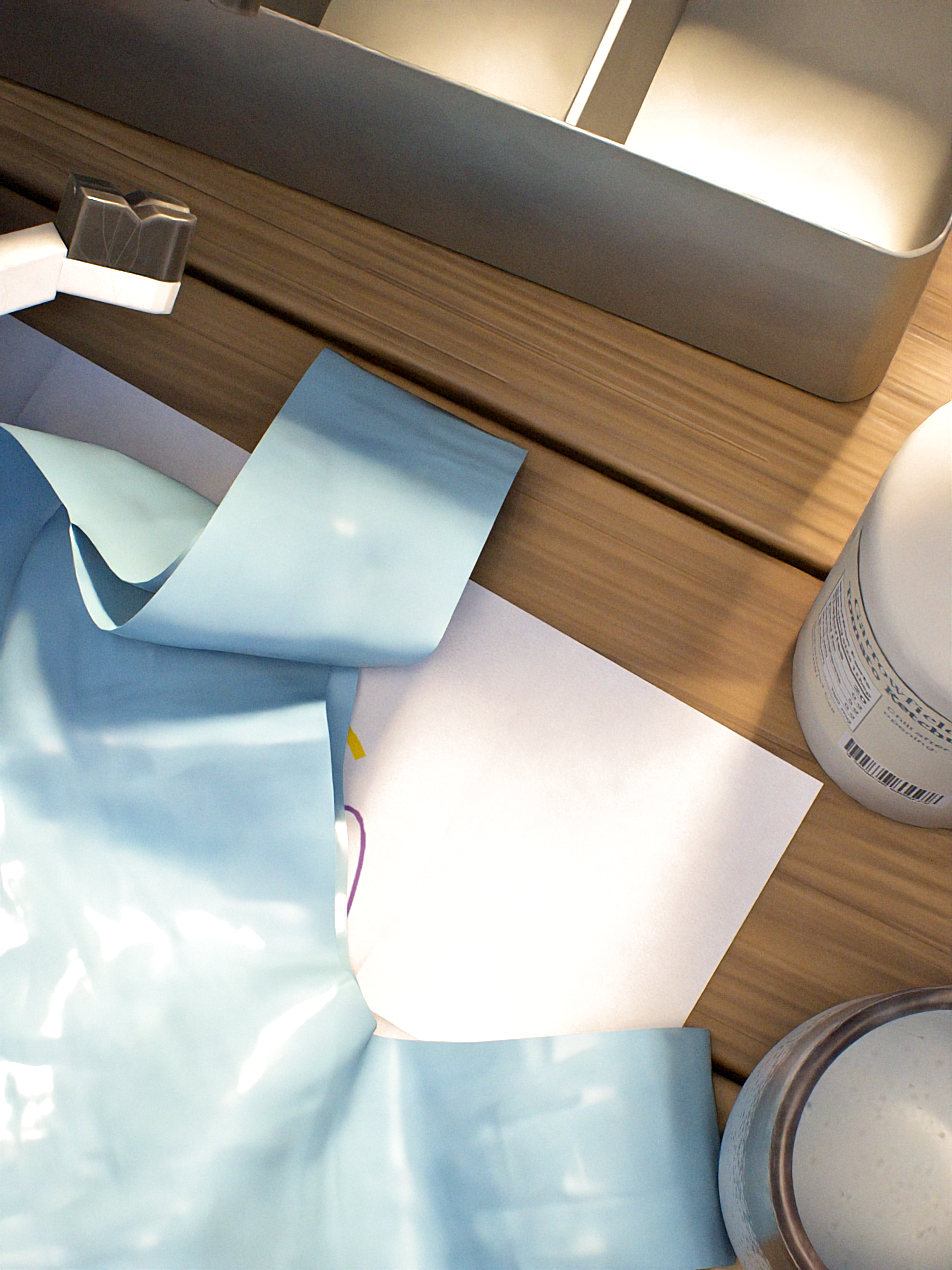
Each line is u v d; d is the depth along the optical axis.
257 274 0.698
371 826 0.666
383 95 0.613
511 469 0.664
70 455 0.643
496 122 0.602
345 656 0.629
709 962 0.658
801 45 0.708
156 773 0.633
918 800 0.625
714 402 0.690
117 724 0.632
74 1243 0.597
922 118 0.703
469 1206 0.630
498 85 0.706
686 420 0.689
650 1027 0.655
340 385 0.663
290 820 0.639
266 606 0.618
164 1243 0.595
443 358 0.693
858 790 0.650
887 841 0.665
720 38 0.709
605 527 0.683
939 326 0.694
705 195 0.592
